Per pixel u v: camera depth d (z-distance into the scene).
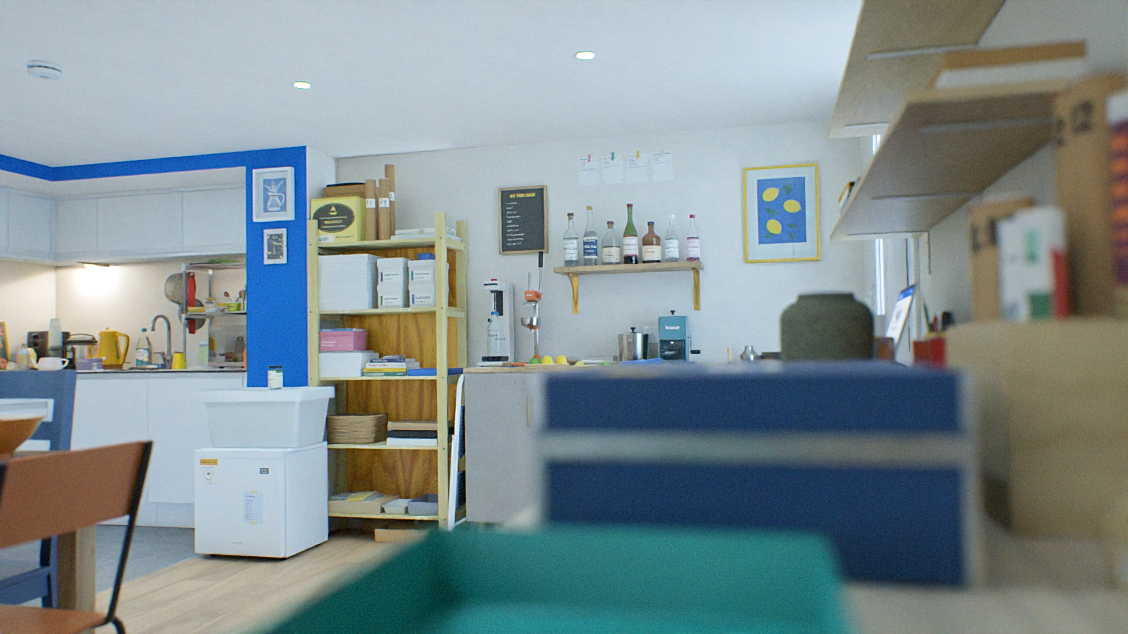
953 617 0.543
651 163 4.288
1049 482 0.765
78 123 3.930
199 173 4.659
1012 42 1.522
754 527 0.630
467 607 0.566
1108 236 0.884
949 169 1.531
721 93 3.628
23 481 1.415
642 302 4.283
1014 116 1.179
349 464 4.643
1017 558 0.689
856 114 2.304
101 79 3.313
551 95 3.617
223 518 3.948
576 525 0.661
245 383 4.549
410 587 0.528
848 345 1.353
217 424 4.064
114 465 1.612
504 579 0.563
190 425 4.629
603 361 4.186
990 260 0.923
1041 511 0.766
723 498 0.635
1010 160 1.464
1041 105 1.127
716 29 2.897
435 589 0.568
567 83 3.458
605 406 0.658
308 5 2.642
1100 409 0.756
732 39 2.994
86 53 3.028
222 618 3.084
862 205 1.910
